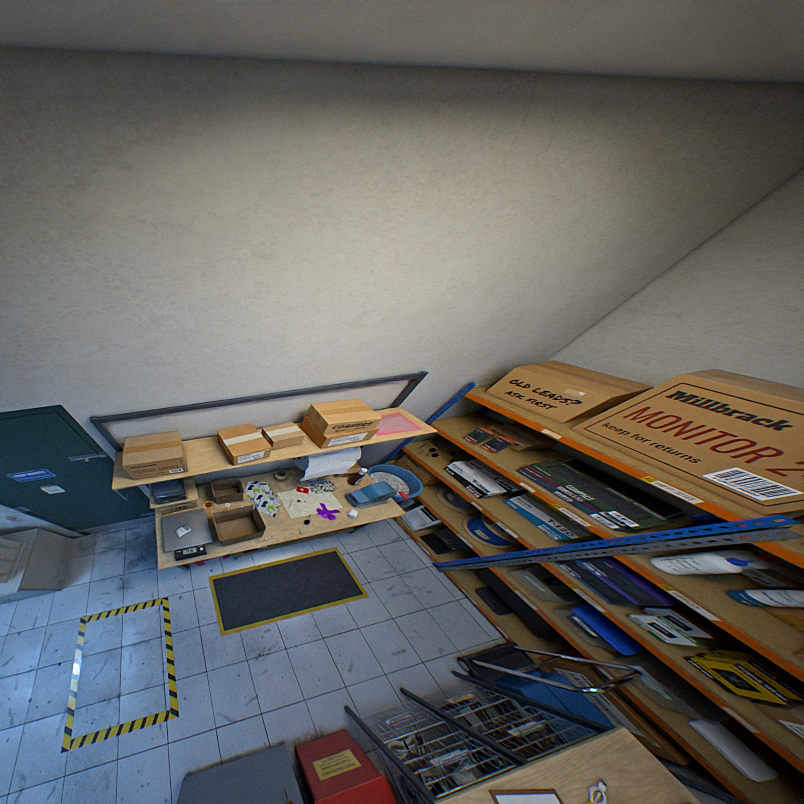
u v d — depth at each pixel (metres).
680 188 0.775
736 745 1.040
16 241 0.563
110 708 1.539
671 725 1.103
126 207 0.554
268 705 1.523
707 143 0.685
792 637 0.856
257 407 1.274
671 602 1.044
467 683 1.563
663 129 0.637
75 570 2.199
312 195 0.603
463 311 1.016
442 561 2.056
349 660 1.668
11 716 1.530
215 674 1.640
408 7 0.346
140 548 2.332
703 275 0.991
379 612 1.870
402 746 1.311
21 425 1.038
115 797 1.292
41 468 1.330
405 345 1.114
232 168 0.537
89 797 1.295
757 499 0.819
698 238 0.951
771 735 0.883
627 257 0.957
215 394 1.127
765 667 0.951
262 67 0.439
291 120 0.497
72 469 1.401
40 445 1.171
